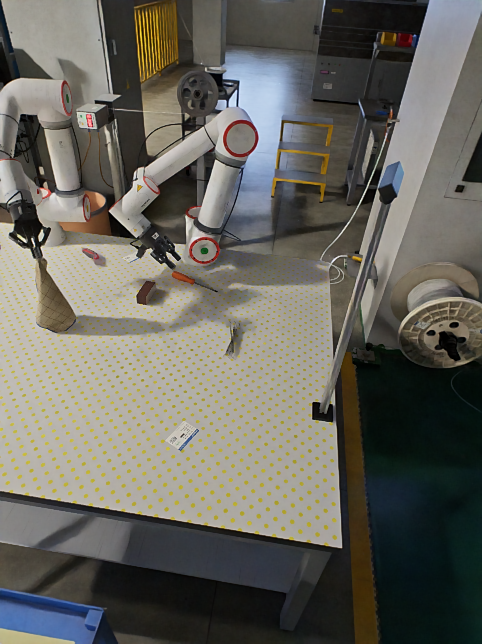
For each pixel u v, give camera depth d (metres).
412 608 1.517
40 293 1.342
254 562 1.393
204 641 1.416
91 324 1.476
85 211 1.782
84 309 1.535
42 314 1.382
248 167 4.688
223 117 1.392
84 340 1.414
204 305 1.590
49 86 1.484
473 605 1.535
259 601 1.513
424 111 1.962
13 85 1.478
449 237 1.998
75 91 2.976
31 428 1.145
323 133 5.786
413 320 1.840
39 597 0.801
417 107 2.089
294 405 1.252
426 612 1.510
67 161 1.648
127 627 1.434
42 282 1.327
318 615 1.490
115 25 2.851
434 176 1.831
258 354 1.407
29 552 1.596
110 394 1.247
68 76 2.920
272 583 1.349
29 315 1.495
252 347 1.430
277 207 3.960
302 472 1.088
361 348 2.506
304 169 4.731
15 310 1.511
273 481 1.065
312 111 6.628
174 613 1.472
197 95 2.503
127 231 3.472
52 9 2.678
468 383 2.370
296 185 4.377
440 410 2.213
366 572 1.601
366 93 3.892
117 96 2.713
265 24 11.017
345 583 1.572
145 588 1.525
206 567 1.374
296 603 1.254
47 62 2.882
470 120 1.674
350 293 2.975
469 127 1.690
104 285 1.652
